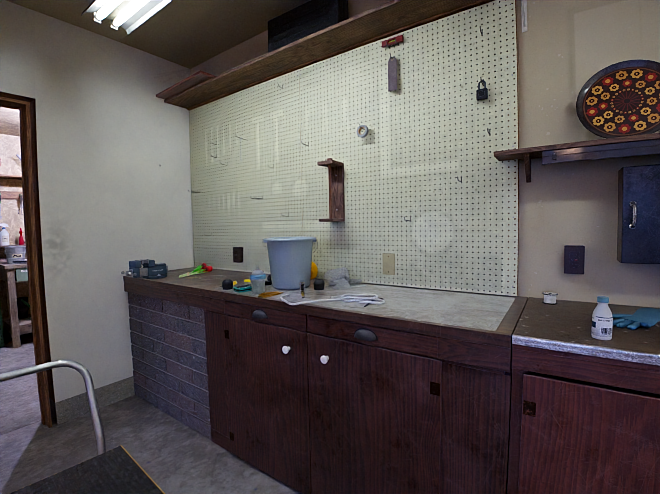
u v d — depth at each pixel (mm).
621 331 972
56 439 1924
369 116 1843
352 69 1887
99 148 2268
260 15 2113
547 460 938
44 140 2010
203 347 1915
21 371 882
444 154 1623
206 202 2729
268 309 1561
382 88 1789
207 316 1871
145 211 2539
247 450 1714
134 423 2107
